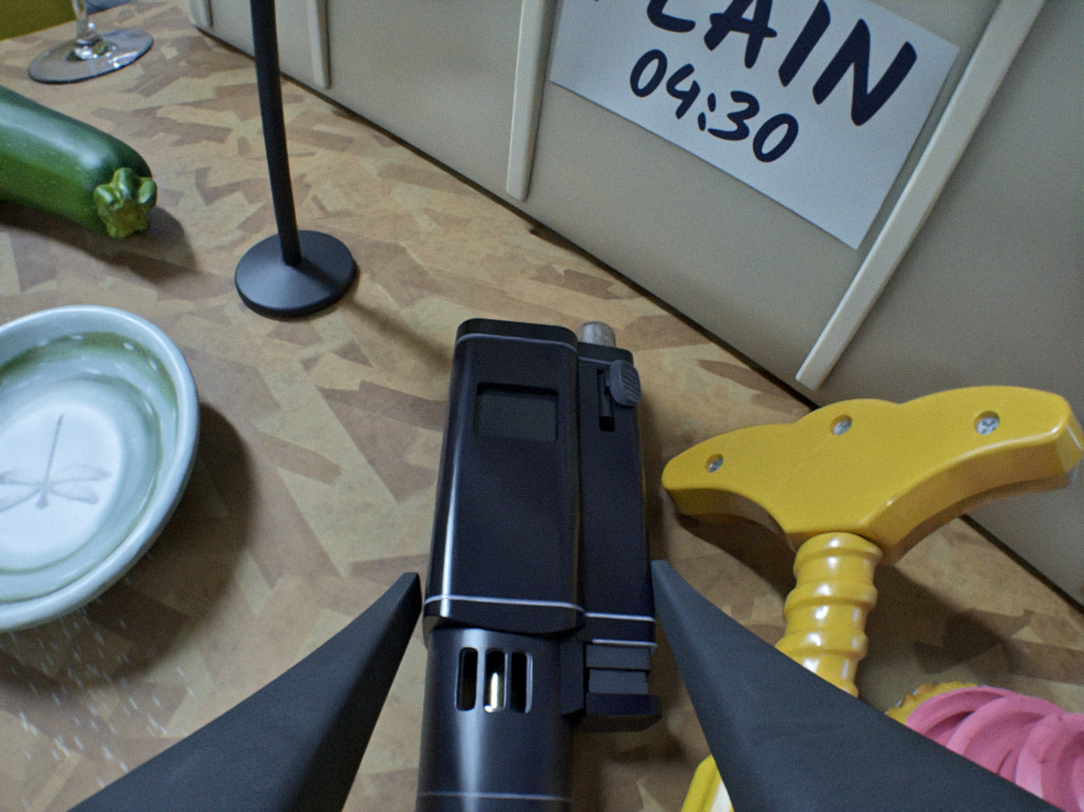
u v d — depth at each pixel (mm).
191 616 139
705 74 162
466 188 256
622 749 136
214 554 149
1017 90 113
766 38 145
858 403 138
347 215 236
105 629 131
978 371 158
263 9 139
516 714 112
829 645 111
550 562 131
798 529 130
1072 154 112
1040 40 104
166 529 151
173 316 194
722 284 202
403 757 128
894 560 126
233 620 140
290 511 160
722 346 221
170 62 304
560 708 117
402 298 213
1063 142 112
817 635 112
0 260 197
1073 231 121
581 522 141
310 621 144
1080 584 165
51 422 152
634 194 204
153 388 160
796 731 69
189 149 252
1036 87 110
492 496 138
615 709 119
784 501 137
